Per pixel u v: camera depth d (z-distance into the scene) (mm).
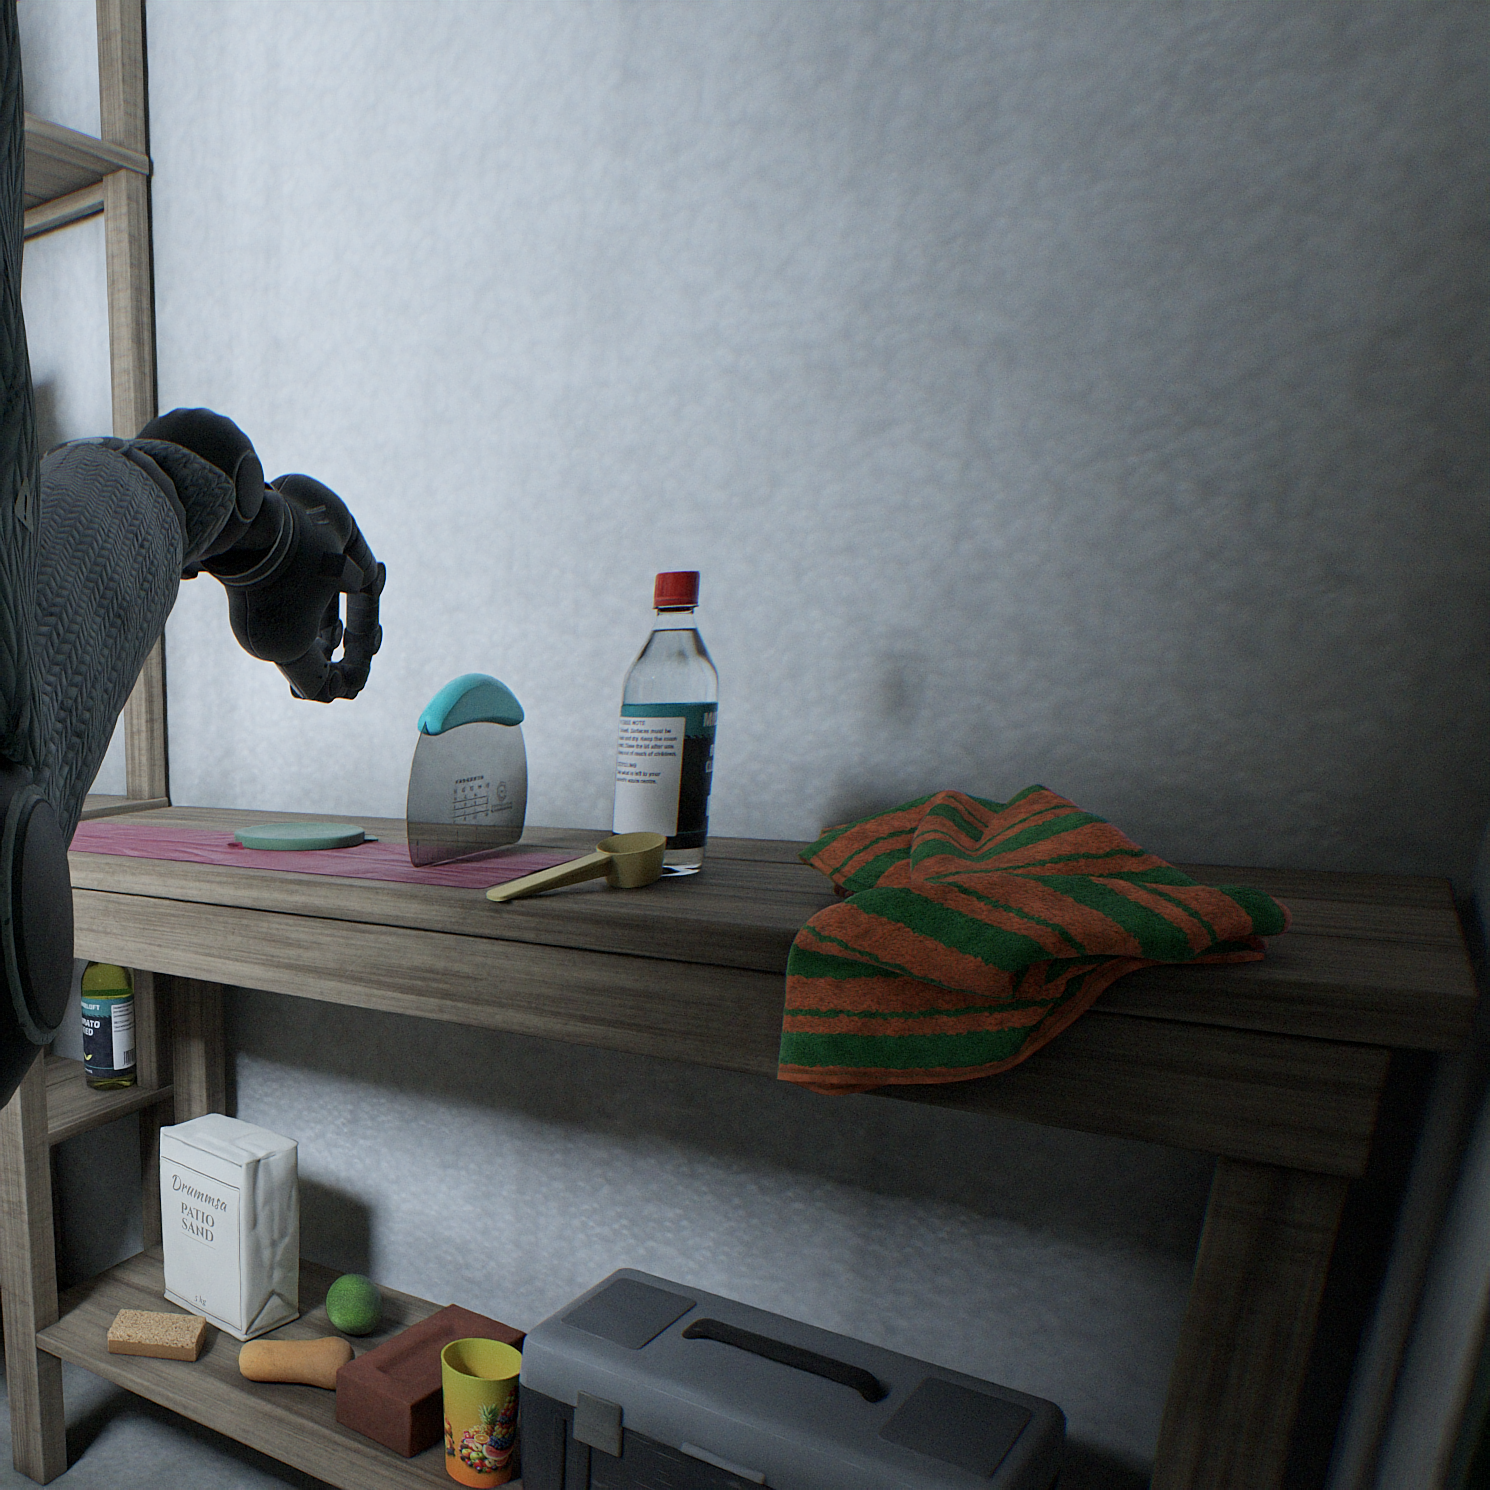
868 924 823
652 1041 972
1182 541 1035
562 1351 1201
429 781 1174
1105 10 997
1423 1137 924
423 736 1155
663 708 1058
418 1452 1349
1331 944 781
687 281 1235
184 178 1586
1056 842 813
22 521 276
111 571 461
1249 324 981
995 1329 1256
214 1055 1802
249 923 1212
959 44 1060
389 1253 1740
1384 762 984
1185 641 1047
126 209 1592
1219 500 1015
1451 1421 592
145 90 1595
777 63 1148
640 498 1308
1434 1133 865
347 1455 1351
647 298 1263
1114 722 1090
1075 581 1087
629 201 1254
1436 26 886
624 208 1259
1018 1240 1225
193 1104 1821
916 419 1137
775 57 1148
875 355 1147
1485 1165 633
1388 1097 1025
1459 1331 605
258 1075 1828
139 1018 1892
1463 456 922
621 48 1229
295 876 1173
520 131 1308
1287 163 949
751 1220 1395
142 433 686
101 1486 1679
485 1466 1281
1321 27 922
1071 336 1053
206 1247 1596
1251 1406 788
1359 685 984
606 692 1375
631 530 1321
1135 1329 1176
